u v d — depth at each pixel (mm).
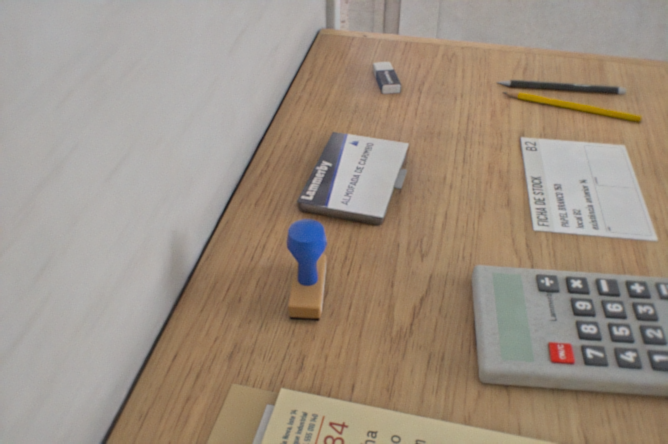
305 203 594
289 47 766
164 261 494
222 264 553
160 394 456
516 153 676
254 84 654
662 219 598
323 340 492
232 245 571
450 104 750
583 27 1846
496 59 834
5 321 315
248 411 444
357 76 799
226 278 541
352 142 667
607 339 472
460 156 672
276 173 650
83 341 391
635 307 491
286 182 639
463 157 671
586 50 1885
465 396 455
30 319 335
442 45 863
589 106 734
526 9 1842
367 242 574
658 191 629
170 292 513
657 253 563
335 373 470
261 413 443
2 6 283
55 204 344
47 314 349
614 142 692
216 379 465
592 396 454
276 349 486
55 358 363
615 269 549
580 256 561
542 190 628
